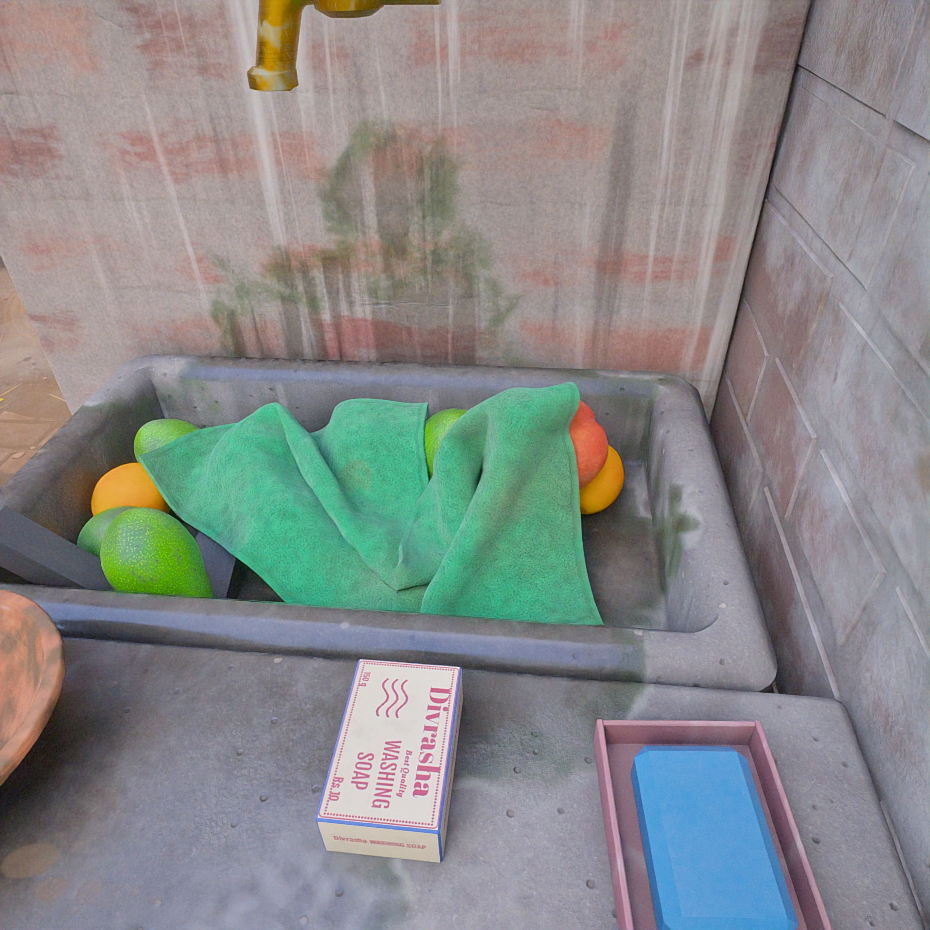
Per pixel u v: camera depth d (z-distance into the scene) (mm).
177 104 600
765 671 424
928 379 341
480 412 531
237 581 588
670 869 299
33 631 383
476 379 689
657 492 627
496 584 547
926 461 336
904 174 372
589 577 595
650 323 677
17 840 346
